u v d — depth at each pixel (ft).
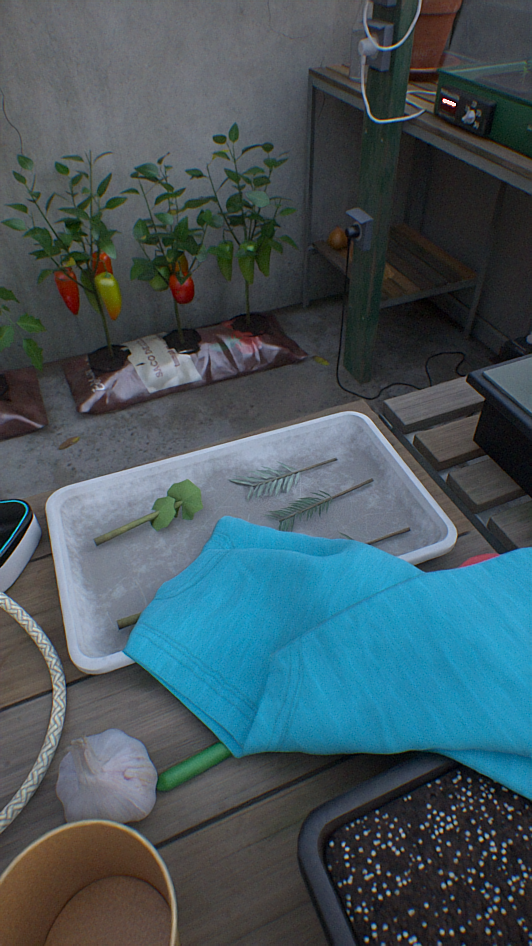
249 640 1.407
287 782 1.264
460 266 6.681
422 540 1.694
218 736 1.294
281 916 1.101
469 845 1.031
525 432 1.658
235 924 1.094
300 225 7.129
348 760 1.293
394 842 1.034
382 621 1.251
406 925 0.953
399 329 7.357
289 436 1.947
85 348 7.058
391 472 1.842
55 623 1.543
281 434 1.937
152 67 5.504
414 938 0.942
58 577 1.547
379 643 1.235
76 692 1.411
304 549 1.579
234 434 6.024
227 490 1.859
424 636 1.221
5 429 5.930
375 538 1.715
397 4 4.279
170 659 1.377
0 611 1.572
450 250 7.372
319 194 6.970
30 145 5.519
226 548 1.646
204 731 1.342
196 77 5.695
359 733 1.155
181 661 1.378
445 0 5.065
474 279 6.591
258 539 1.640
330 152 6.700
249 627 1.421
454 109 4.370
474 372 1.816
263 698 1.262
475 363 6.822
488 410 1.882
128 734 1.340
